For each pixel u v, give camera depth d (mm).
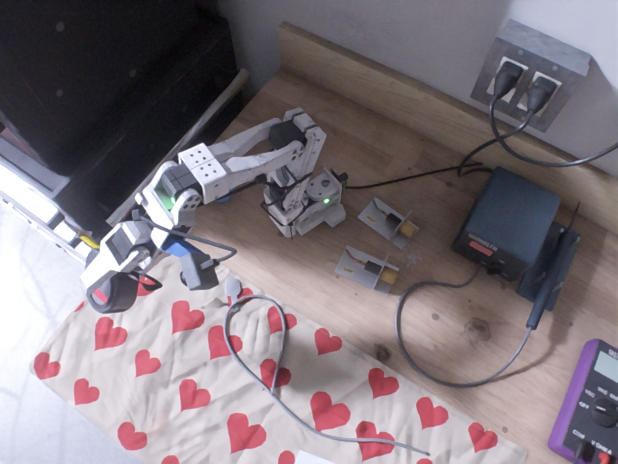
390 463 601
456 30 641
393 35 712
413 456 604
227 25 825
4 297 1618
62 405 1461
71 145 694
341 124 842
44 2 532
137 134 760
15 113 577
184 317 684
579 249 736
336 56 792
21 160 704
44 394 1474
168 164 470
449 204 771
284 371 652
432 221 757
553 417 625
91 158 692
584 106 619
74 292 1630
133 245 475
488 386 645
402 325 683
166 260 725
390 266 721
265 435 615
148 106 749
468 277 716
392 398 637
